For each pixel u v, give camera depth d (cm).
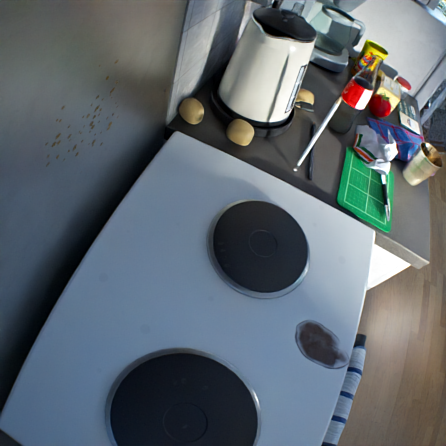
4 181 21.2
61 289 42.6
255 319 41.4
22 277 29.9
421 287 166.9
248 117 57.7
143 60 34.6
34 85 19.3
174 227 45.1
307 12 68.9
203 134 57.4
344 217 53.8
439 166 61.4
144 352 35.9
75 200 36.3
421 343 148.3
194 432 31.5
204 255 44.2
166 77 44.5
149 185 47.4
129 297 38.7
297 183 57.2
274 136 61.8
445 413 128.6
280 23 44.3
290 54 46.4
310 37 44.9
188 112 54.6
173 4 32.2
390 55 85.8
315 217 52.2
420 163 61.3
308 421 35.7
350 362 46.6
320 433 35.1
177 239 44.3
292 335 41.5
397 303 157.2
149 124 48.5
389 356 140.5
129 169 49.9
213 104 59.8
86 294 37.3
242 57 50.0
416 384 135.2
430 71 83.5
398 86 80.2
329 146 64.8
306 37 44.4
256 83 51.5
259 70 49.4
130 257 41.3
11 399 27.5
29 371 30.2
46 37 17.4
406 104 85.7
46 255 34.2
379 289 158.7
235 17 57.4
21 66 16.7
